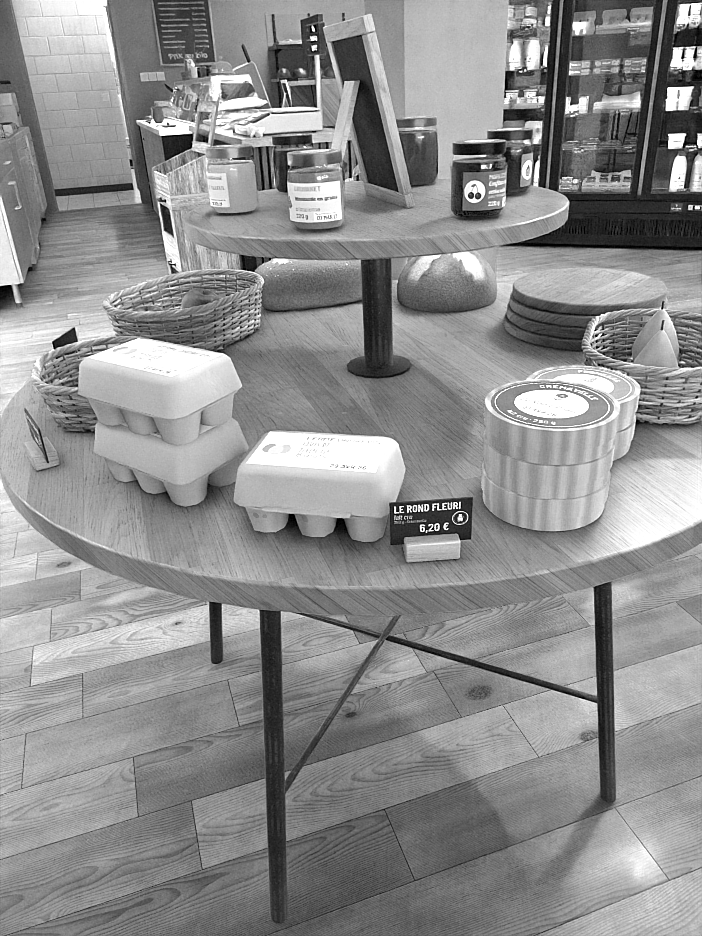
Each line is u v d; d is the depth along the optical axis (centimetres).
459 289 133.4
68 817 130.1
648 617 170.4
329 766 137.3
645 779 131.7
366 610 63.8
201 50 790.8
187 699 154.0
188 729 146.8
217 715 149.7
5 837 127.1
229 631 172.7
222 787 134.2
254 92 826.5
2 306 454.1
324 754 139.8
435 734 142.9
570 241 527.4
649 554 67.2
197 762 139.5
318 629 171.9
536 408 68.3
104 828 127.8
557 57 481.6
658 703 147.3
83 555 72.9
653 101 474.5
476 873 117.6
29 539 212.7
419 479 79.1
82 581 193.1
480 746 139.8
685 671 154.7
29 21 856.0
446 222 83.4
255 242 80.8
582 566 64.5
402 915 112.2
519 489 68.1
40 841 126.2
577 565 64.3
